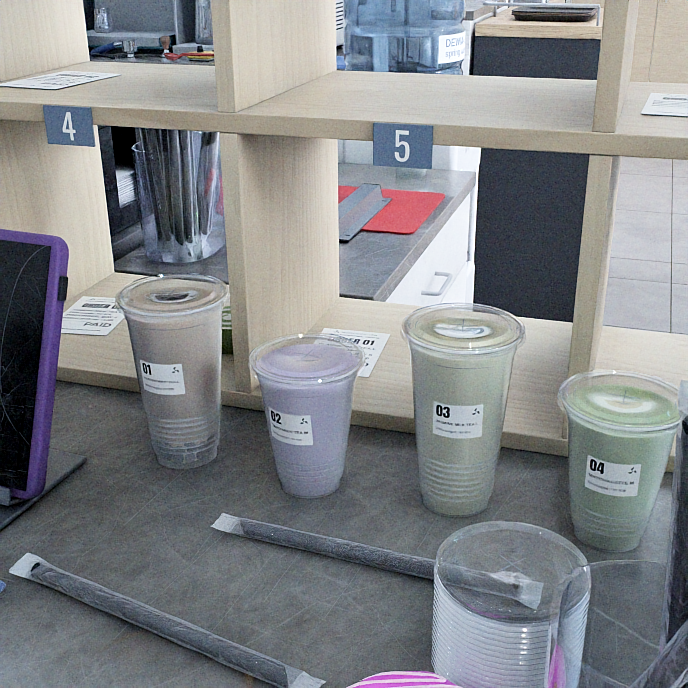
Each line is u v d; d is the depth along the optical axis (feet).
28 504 2.565
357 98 2.918
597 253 2.534
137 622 2.121
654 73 19.573
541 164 10.439
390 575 2.301
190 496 2.629
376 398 3.039
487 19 10.500
